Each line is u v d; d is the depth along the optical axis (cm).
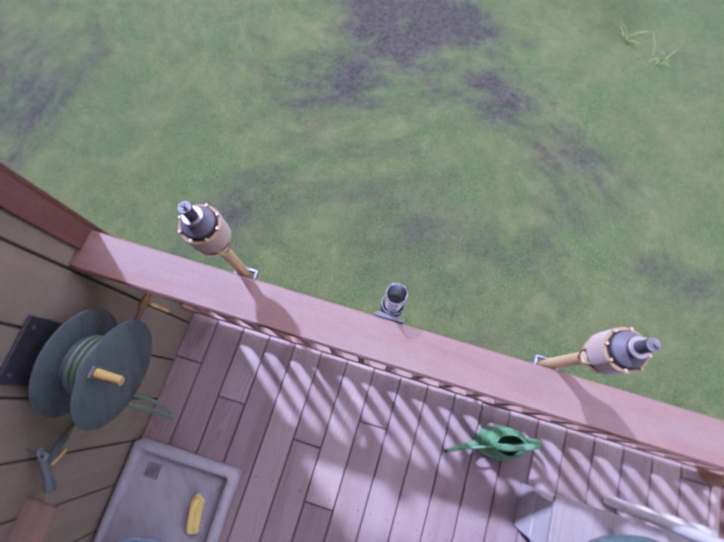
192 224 91.0
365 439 204.9
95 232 130.6
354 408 208.6
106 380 119.8
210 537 185.3
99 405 129.2
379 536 193.8
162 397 208.9
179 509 193.0
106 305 150.4
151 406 205.2
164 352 202.2
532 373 120.6
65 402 133.0
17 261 110.3
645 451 189.8
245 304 124.9
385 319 124.8
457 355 121.7
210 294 125.6
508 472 201.7
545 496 177.3
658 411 118.3
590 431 181.0
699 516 197.7
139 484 195.6
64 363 126.2
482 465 202.4
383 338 122.8
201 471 197.4
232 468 195.9
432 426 206.8
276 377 212.1
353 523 195.1
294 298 125.6
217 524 186.8
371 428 206.2
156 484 195.7
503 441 205.0
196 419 206.3
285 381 211.6
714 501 199.5
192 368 212.8
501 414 208.7
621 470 202.8
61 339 123.4
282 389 210.6
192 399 208.8
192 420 206.2
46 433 139.5
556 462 203.2
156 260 128.2
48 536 156.4
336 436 205.1
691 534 143.2
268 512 196.3
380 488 199.2
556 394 119.2
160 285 126.1
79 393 118.4
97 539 184.6
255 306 124.8
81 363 124.9
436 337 123.0
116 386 135.1
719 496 200.1
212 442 203.6
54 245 120.5
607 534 159.3
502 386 119.6
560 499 162.3
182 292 125.6
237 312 124.2
